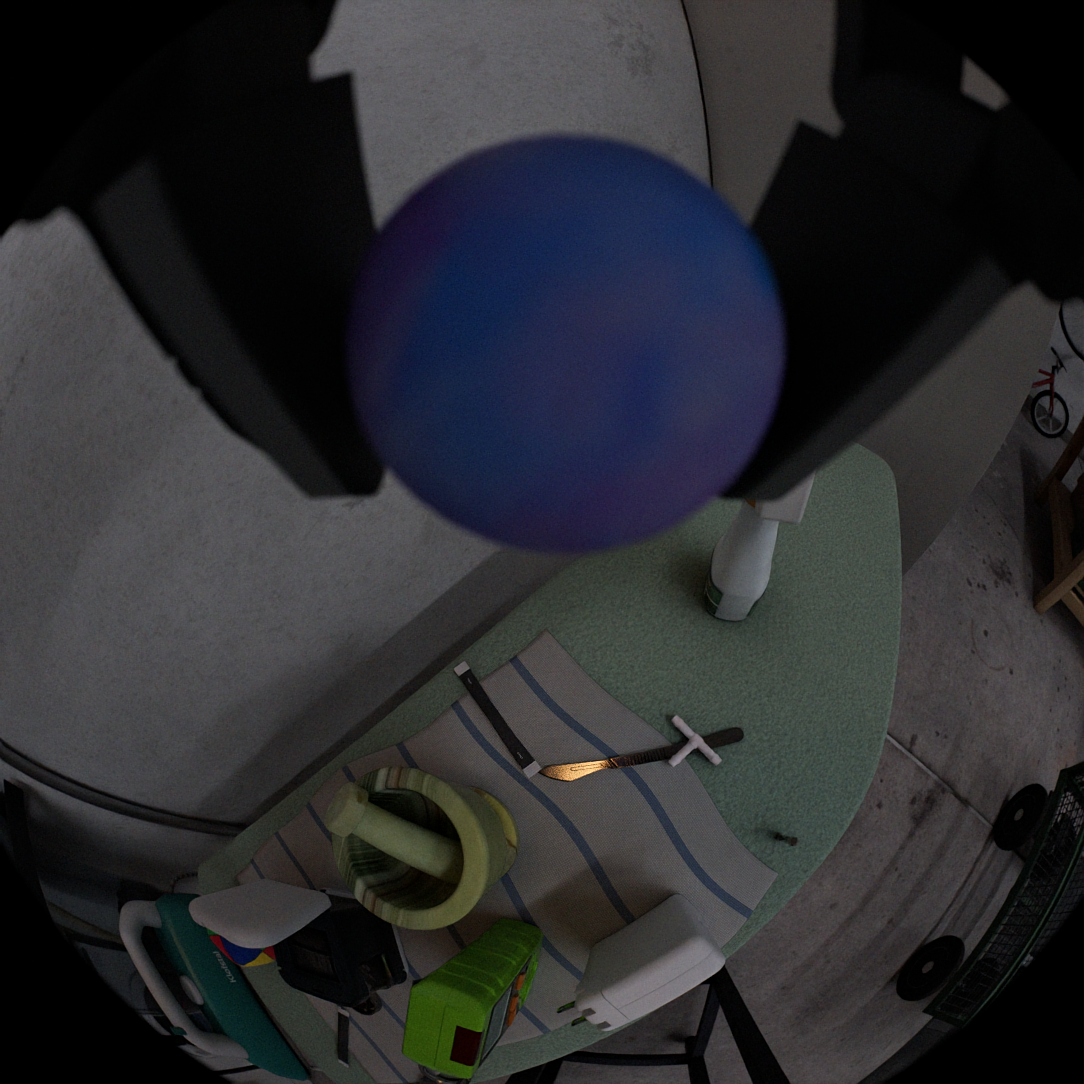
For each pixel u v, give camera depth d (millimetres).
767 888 167
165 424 160
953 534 1109
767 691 255
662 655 291
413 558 392
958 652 857
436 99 138
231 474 216
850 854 639
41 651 102
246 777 358
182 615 226
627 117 220
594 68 164
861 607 272
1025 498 1058
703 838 203
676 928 127
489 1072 81
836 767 206
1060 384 956
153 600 199
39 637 100
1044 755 442
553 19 105
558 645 311
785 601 293
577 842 218
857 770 199
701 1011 440
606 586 336
